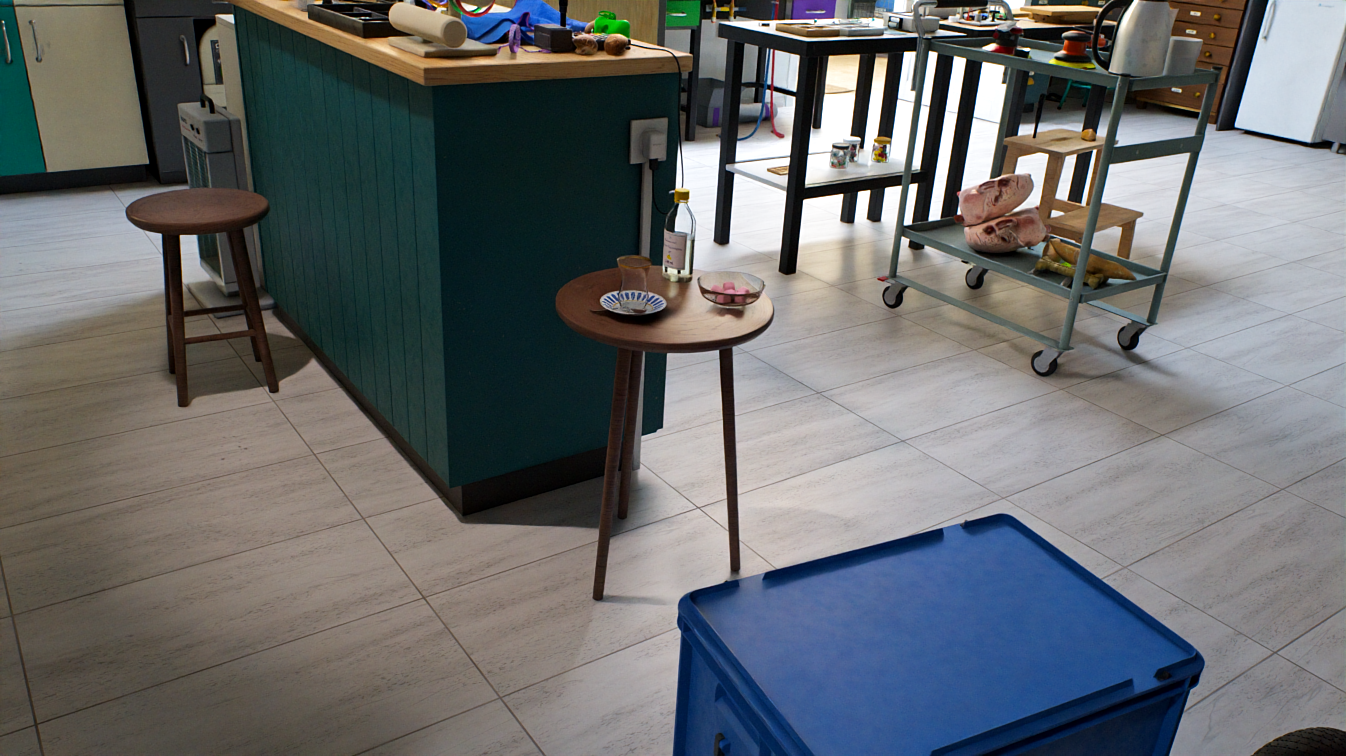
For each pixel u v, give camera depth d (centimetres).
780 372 292.7
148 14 397.6
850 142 391.3
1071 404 283.9
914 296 354.8
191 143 307.2
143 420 248.3
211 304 308.0
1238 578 213.1
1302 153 611.3
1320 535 229.8
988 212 315.0
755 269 371.3
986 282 372.0
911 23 364.4
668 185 215.4
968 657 136.5
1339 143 614.5
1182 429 273.7
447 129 183.8
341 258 240.7
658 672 178.3
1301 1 611.0
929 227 342.1
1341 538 229.1
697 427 260.2
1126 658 138.0
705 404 272.0
